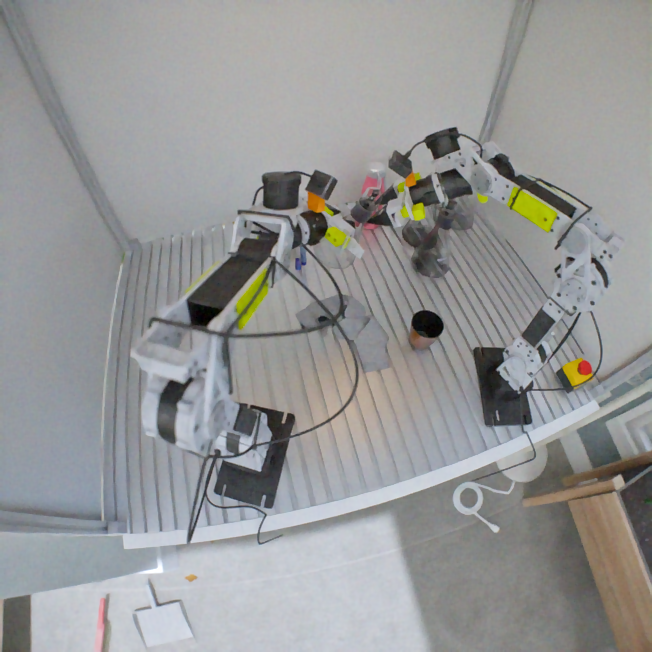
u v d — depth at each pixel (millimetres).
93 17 457
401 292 916
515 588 1085
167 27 533
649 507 762
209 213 1011
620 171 555
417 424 696
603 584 767
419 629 1021
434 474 635
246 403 709
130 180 824
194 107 717
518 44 686
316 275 947
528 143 812
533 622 986
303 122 838
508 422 681
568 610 991
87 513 512
